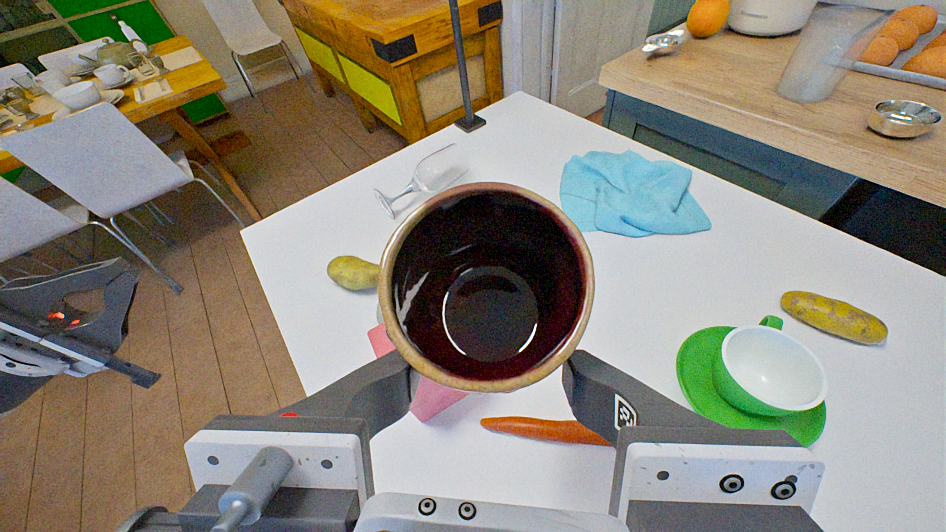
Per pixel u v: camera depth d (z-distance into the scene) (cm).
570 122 80.1
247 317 157.8
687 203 59.2
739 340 39.1
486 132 81.9
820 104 55.5
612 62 73.8
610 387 12.3
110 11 223.8
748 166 64.5
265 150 253.2
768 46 69.7
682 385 39.3
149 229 182.7
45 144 117.3
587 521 6.6
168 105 138.7
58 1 209.8
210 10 266.1
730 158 66.3
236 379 138.7
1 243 129.2
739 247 52.6
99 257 198.7
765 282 48.4
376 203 70.2
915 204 66.3
